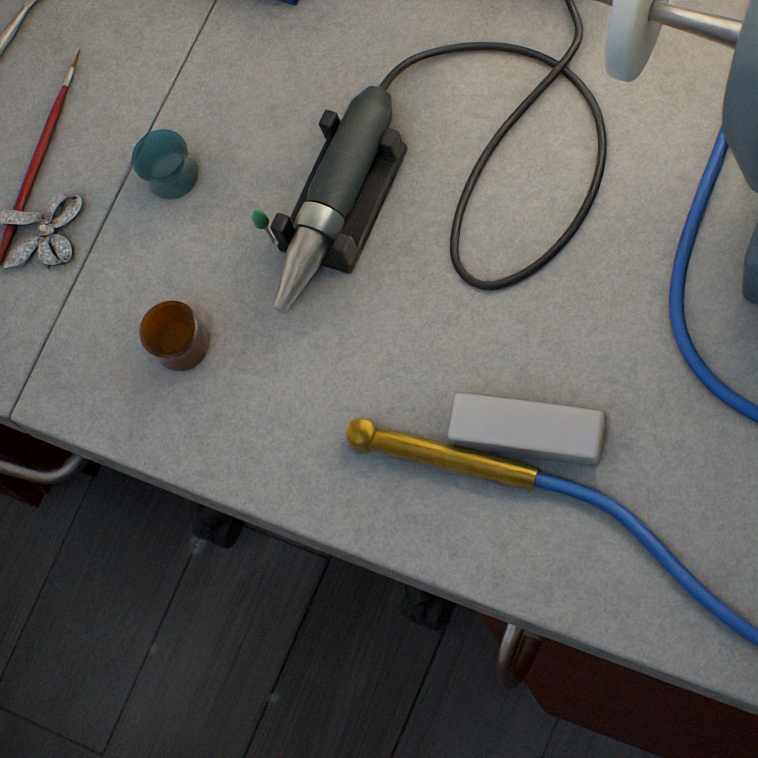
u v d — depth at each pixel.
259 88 1.049
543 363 0.957
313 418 0.966
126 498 1.925
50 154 1.056
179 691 1.835
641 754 1.737
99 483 1.937
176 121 1.050
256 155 1.032
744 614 0.889
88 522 1.922
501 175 1.003
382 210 1.006
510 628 1.011
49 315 1.015
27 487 1.785
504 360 0.961
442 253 0.990
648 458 0.928
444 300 0.980
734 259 0.962
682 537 0.909
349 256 0.978
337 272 0.996
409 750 1.775
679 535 0.910
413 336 0.975
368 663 1.816
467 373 0.962
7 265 1.025
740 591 0.894
